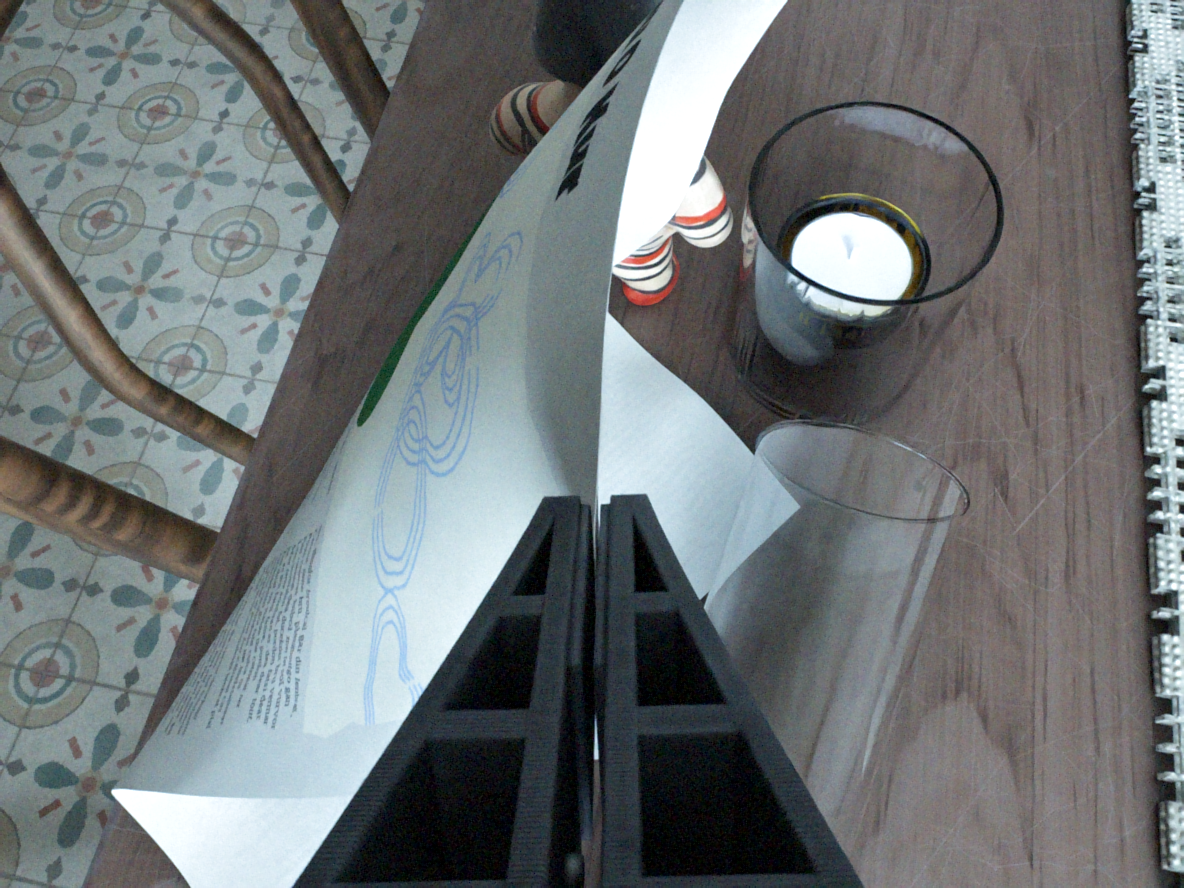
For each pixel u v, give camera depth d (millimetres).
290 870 259
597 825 263
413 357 179
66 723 1015
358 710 172
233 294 1244
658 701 80
